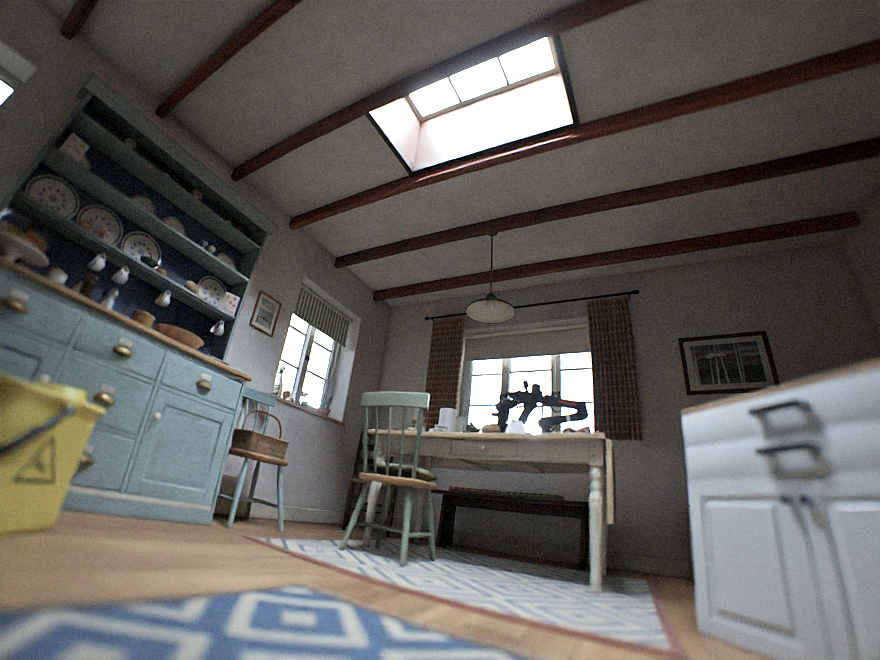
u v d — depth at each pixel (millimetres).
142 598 753
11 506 871
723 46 1473
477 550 2802
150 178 2154
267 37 1850
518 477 3005
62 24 1807
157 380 1766
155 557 1083
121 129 2065
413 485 1974
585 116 1977
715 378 2471
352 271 4012
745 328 2486
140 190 2176
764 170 1913
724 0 1319
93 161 1939
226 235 2635
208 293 2536
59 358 1405
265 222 2757
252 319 2858
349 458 3660
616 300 3045
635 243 2838
